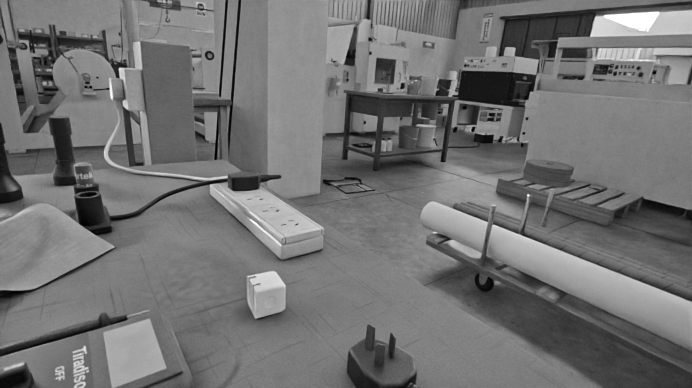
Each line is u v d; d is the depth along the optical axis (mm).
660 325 1260
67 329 266
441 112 11738
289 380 254
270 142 2776
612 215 2885
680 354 1487
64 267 359
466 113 8072
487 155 5517
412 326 319
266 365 266
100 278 356
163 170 733
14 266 356
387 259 2120
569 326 1623
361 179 3742
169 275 370
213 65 4806
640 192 3393
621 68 5183
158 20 10837
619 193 3343
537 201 3307
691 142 3058
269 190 656
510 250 1689
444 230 1988
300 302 342
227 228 489
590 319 1419
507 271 2076
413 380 240
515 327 1593
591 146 3673
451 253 1910
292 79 2736
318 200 3030
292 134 2870
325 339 296
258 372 259
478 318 1638
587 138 3692
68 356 217
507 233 1751
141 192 601
